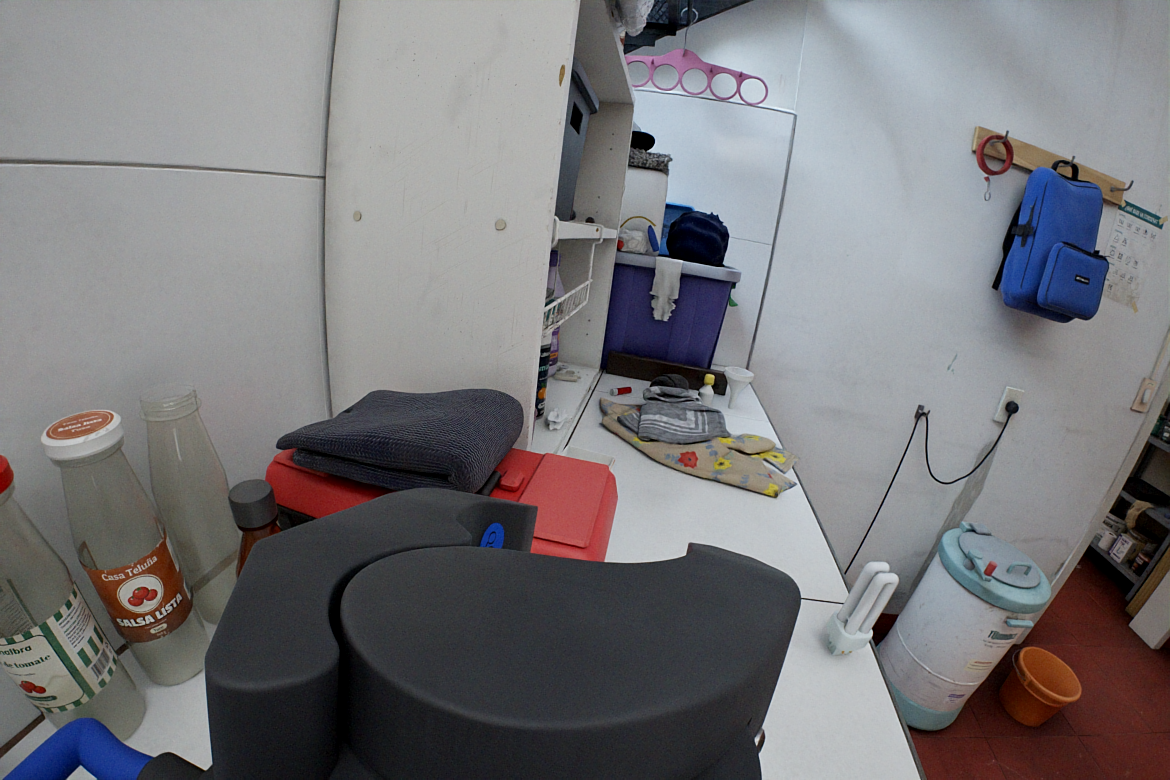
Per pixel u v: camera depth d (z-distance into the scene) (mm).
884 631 1465
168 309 277
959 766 930
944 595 1027
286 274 397
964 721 1071
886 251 1062
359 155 395
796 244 1113
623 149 861
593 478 370
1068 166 797
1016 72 804
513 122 361
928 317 1089
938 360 1120
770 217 1105
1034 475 1148
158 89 219
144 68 204
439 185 392
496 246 402
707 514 566
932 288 1061
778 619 58
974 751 966
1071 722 989
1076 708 1035
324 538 58
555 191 386
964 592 967
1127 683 1085
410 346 454
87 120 181
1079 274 771
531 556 70
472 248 407
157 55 209
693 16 931
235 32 259
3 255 156
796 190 1066
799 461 1314
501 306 421
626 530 519
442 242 410
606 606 56
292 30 310
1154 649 1214
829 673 336
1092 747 887
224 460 357
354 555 55
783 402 1265
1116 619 1420
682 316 1003
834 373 1204
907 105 919
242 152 307
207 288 310
